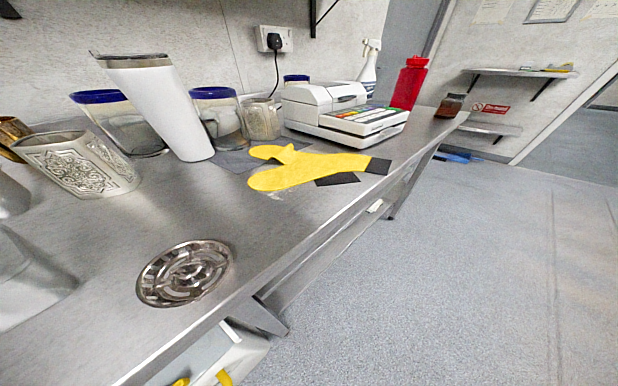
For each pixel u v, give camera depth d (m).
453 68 1.862
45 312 0.172
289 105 0.511
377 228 1.316
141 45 0.503
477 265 1.093
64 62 0.436
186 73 0.602
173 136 0.349
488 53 1.671
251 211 0.282
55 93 0.451
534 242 1.230
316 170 0.373
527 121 1.799
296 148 0.466
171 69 0.292
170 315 0.171
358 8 0.928
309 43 0.847
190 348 0.595
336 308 0.902
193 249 0.224
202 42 0.587
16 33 0.379
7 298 0.181
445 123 0.647
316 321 0.858
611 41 1.315
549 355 0.769
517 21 1.482
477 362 0.749
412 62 0.623
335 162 0.401
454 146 2.289
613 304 0.928
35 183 0.336
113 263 0.212
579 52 1.412
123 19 0.460
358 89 0.530
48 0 0.383
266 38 0.680
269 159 0.417
